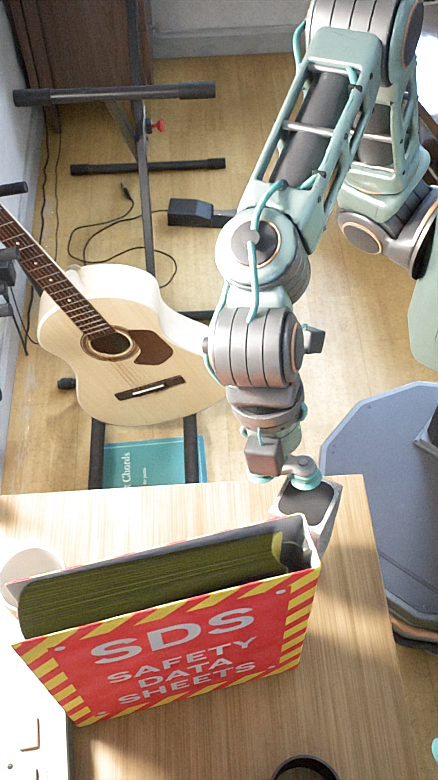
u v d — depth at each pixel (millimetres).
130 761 839
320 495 810
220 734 852
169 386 1730
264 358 619
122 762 838
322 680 883
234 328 626
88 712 816
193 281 2246
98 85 2470
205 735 852
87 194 2467
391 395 1693
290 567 764
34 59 2355
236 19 2798
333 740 847
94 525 998
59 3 2247
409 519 1522
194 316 2135
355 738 848
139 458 1900
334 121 677
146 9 2403
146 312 1522
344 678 884
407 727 854
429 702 1570
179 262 2291
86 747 847
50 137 2633
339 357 2077
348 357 2076
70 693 744
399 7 672
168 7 2748
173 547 655
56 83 2456
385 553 1481
